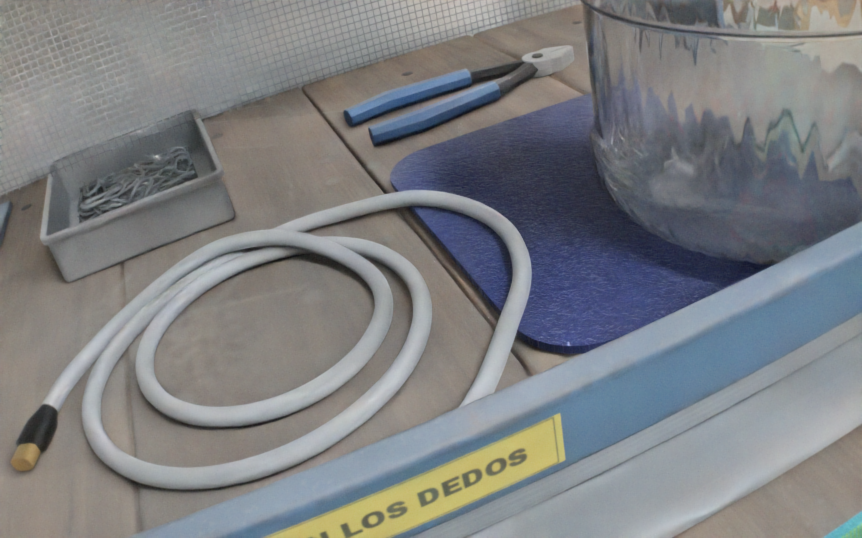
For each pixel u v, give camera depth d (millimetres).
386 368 284
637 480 213
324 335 309
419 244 354
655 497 208
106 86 550
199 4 549
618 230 323
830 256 214
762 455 212
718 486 207
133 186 454
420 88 496
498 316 298
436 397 266
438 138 450
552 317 284
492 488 196
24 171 553
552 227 335
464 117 469
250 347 311
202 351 315
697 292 278
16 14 501
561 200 353
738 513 200
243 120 543
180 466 259
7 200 517
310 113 526
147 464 251
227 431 271
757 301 205
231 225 407
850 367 230
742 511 200
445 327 298
